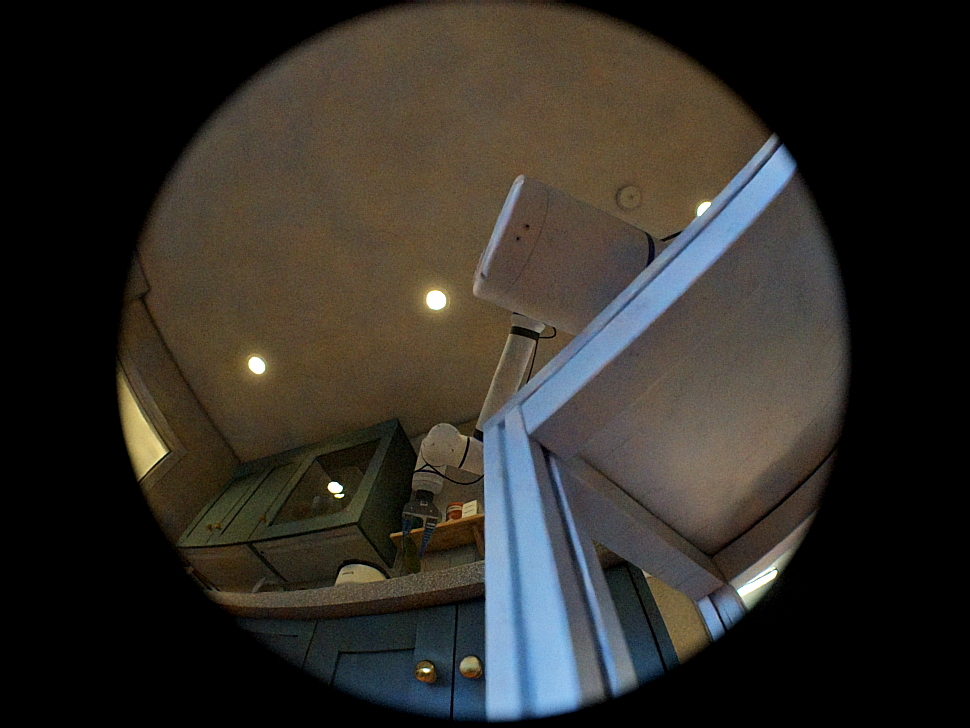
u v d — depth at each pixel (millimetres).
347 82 1441
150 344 1823
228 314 1881
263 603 567
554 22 1338
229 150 1531
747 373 231
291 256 1763
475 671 384
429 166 1609
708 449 257
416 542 1268
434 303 1874
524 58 1416
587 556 141
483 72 1442
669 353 184
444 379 2059
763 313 214
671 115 1505
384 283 1831
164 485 1639
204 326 1906
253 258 1760
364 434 1795
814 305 211
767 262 164
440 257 1781
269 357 1991
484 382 2070
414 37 1367
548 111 1514
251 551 1242
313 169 1597
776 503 288
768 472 271
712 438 253
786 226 156
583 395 193
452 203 1679
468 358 2007
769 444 258
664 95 1467
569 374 210
